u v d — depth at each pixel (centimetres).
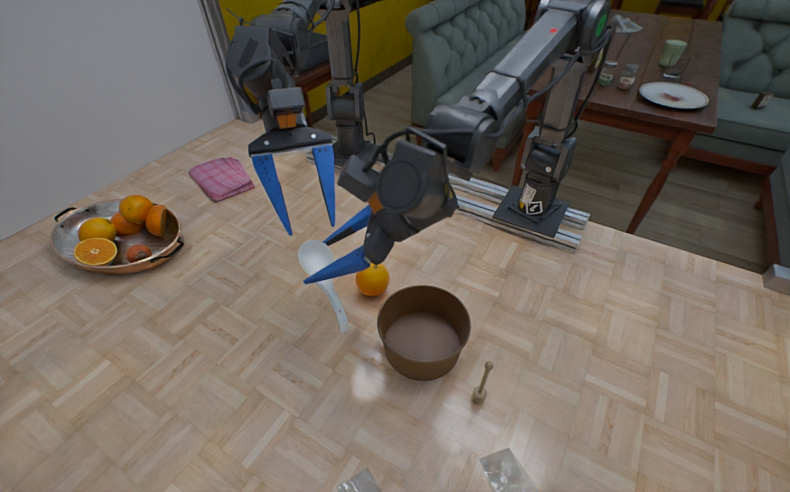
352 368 63.5
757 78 249.0
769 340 66.3
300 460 53.6
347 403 59.3
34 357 65.6
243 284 76.7
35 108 83.5
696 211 231.8
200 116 117.3
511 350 65.5
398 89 365.7
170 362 64.6
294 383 61.7
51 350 66.5
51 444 55.5
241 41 49.0
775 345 65.6
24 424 57.6
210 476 52.3
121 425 57.3
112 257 79.2
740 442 54.7
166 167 107.6
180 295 74.8
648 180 255.2
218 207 94.4
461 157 43.2
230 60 49.0
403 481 51.6
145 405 59.4
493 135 42.2
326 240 58.4
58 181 91.8
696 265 79.0
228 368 63.7
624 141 291.8
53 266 80.8
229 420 57.6
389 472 52.4
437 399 59.6
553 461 53.2
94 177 98.2
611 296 73.5
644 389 60.4
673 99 167.9
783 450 53.9
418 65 241.9
